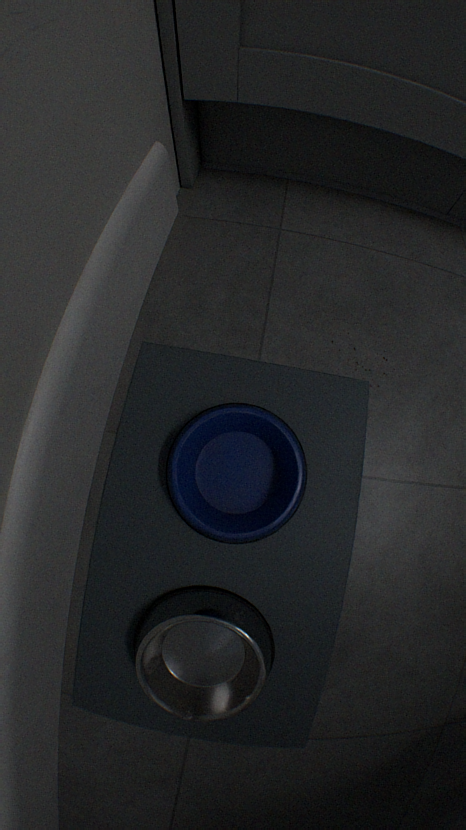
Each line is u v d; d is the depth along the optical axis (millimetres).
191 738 223
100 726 221
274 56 231
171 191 374
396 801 179
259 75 255
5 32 80
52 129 153
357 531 302
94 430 302
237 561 288
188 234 410
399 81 225
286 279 391
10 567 180
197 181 447
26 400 206
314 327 371
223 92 281
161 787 195
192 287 383
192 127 362
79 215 220
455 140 267
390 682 246
